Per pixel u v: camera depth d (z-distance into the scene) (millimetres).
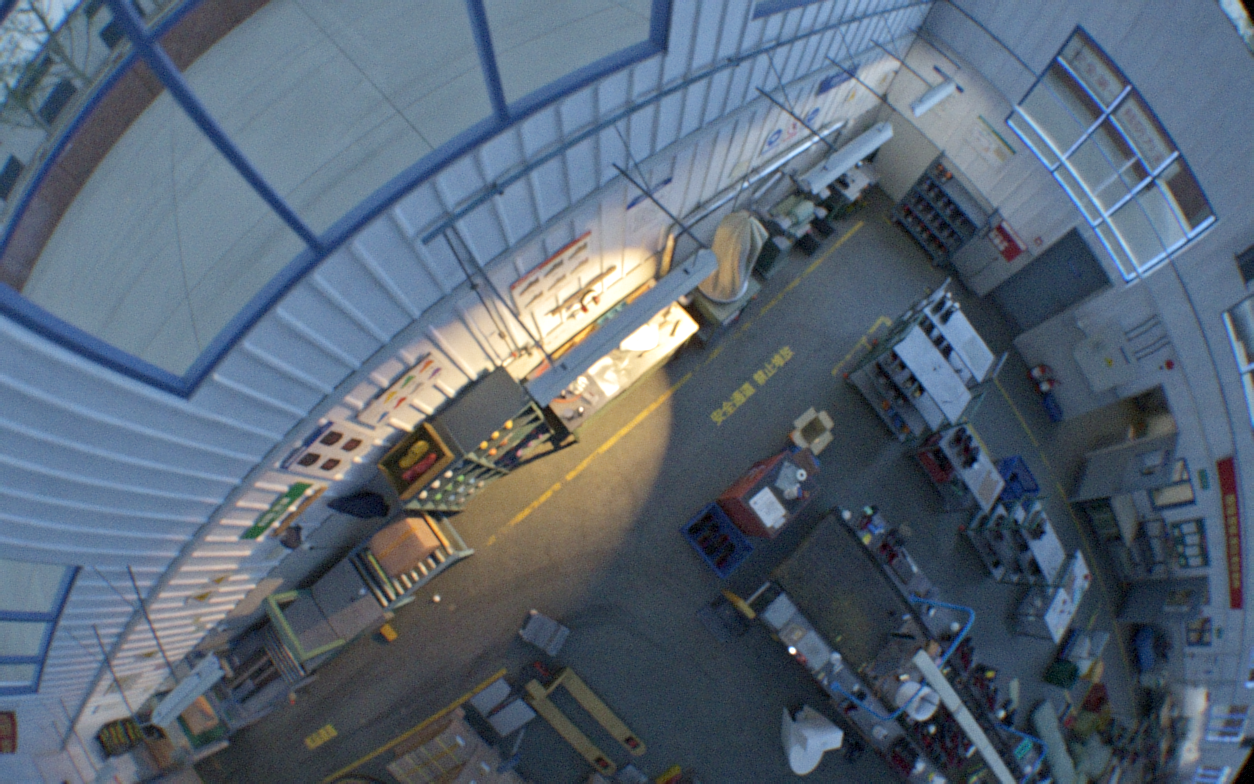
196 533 1838
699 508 4336
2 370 411
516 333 3125
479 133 1547
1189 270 1725
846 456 4464
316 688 3702
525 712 3703
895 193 5296
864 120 4512
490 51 1245
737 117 2562
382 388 2415
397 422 2828
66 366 677
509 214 2049
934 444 4182
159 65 488
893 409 4305
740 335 4806
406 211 1572
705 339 4598
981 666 3046
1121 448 3544
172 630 2179
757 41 2047
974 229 4391
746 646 3964
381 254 1651
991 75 2919
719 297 3955
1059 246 3474
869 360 4036
